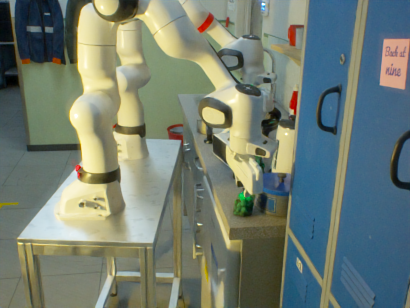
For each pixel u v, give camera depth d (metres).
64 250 1.307
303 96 1.151
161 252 2.884
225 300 1.462
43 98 4.451
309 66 1.104
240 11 4.008
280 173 1.447
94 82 1.363
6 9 7.065
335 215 0.984
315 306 1.115
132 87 1.793
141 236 1.320
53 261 2.765
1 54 7.262
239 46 1.694
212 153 1.955
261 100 1.196
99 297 2.232
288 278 1.319
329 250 1.020
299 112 1.184
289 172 1.615
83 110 1.260
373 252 0.823
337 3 0.939
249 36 1.696
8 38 7.211
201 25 1.750
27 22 4.171
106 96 1.351
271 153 1.226
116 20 1.192
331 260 1.010
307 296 1.168
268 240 1.375
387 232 0.774
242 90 1.181
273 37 2.905
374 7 0.793
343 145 0.932
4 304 2.382
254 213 1.433
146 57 4.463
